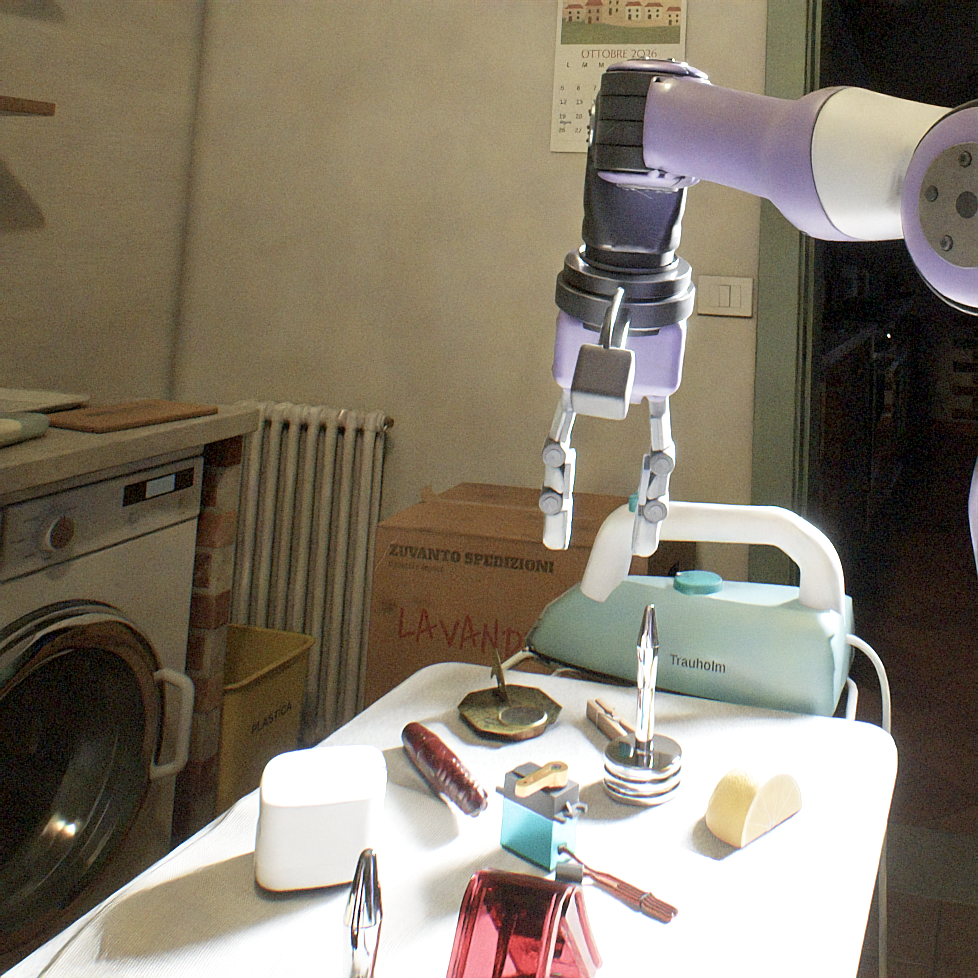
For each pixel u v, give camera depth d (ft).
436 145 8.136
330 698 7.526
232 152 8.567
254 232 8.439
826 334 12.175
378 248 8.162
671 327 1.756
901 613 11.847
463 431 7.836
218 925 1.773
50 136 7.356
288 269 8.331
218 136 8.614
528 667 6.002
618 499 7.056
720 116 1.401
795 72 7.467
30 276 7.217
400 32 8.314
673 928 1.809
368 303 8.133
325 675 7.698
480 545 6.136
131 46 8.030
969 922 6.513
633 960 1.726
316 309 8.235
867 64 24.139
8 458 4.711
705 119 1.418
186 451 5.885
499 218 7.947
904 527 15.398
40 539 4.951
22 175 7.150
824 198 1.212
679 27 7.746
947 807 7.826
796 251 7.332
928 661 10.528
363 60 8.367
